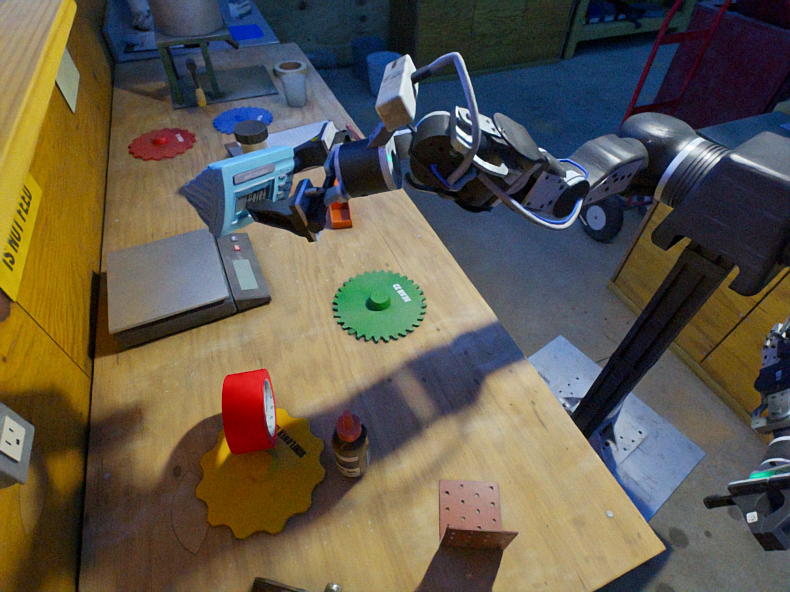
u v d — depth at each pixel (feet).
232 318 2.564
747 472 4.887
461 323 2.560
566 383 3.839
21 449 1.307
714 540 4.415
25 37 1.094
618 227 7.082
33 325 1.909
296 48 5.640
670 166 1.975
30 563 1.476
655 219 5.705
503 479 1.952
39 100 0.922
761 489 1.499
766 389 1.907
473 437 2.084
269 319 2.562
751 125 4.916
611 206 7.020
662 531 4.466
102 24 5.251
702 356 5.608
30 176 2.249
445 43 11.542
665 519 4.544
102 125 3.951
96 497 1.878
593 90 11.938
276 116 4.330
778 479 1.461
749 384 5.127
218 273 2.557
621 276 6.517
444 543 1.736
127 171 3.620
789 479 1.436
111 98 4.604
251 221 1.523
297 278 2.796
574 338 6.139
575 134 10.211
